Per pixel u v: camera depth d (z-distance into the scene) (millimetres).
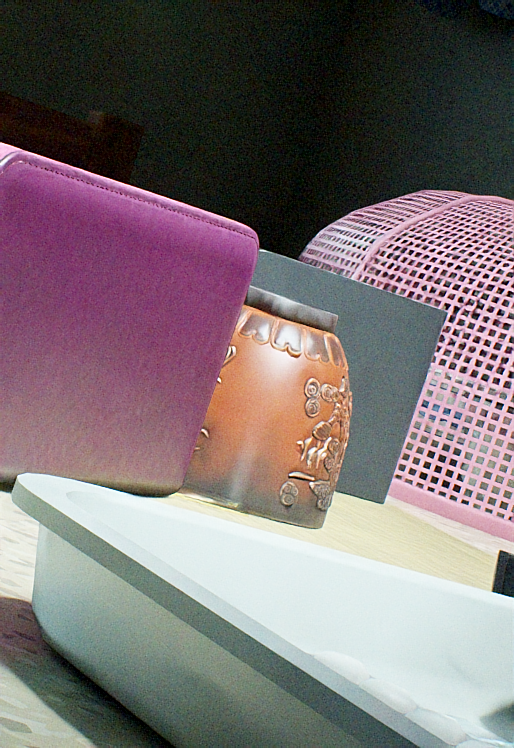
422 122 1761
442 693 477
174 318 656
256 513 731
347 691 316
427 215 1064
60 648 407
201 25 1864
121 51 1841
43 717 364
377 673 470
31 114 1587
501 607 486
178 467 691
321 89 1914
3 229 556
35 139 1590
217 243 666
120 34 1838
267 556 459
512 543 964
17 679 385
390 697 392
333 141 1881
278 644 336
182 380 674
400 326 912
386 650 473
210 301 674
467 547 865
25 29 1807
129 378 642
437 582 482
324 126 1903
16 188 555
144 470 670
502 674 487
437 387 995
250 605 457
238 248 681
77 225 588
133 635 380
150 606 375
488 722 475
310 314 748
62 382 607
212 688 354
